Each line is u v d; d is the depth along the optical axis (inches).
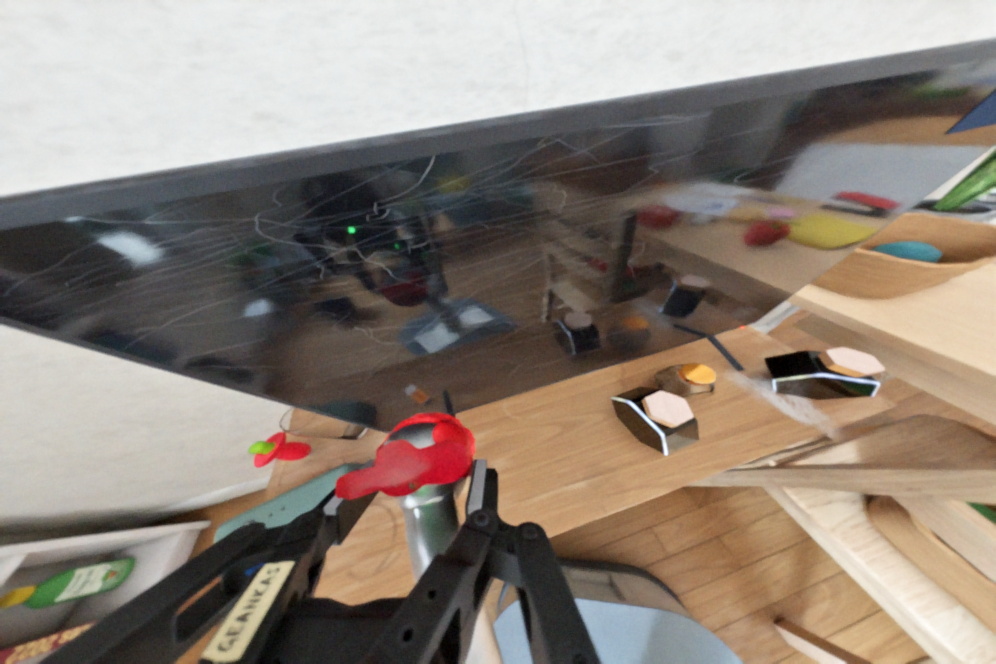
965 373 13.88
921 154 7.93
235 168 3.68
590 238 6.83
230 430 21.63
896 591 14.05
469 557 3.13
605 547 27.93
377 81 7.49
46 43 5.60
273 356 7.07
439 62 7.53
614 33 8.10
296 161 3.81
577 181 5.36
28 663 24.05
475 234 5.71
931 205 20.76
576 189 5.50
